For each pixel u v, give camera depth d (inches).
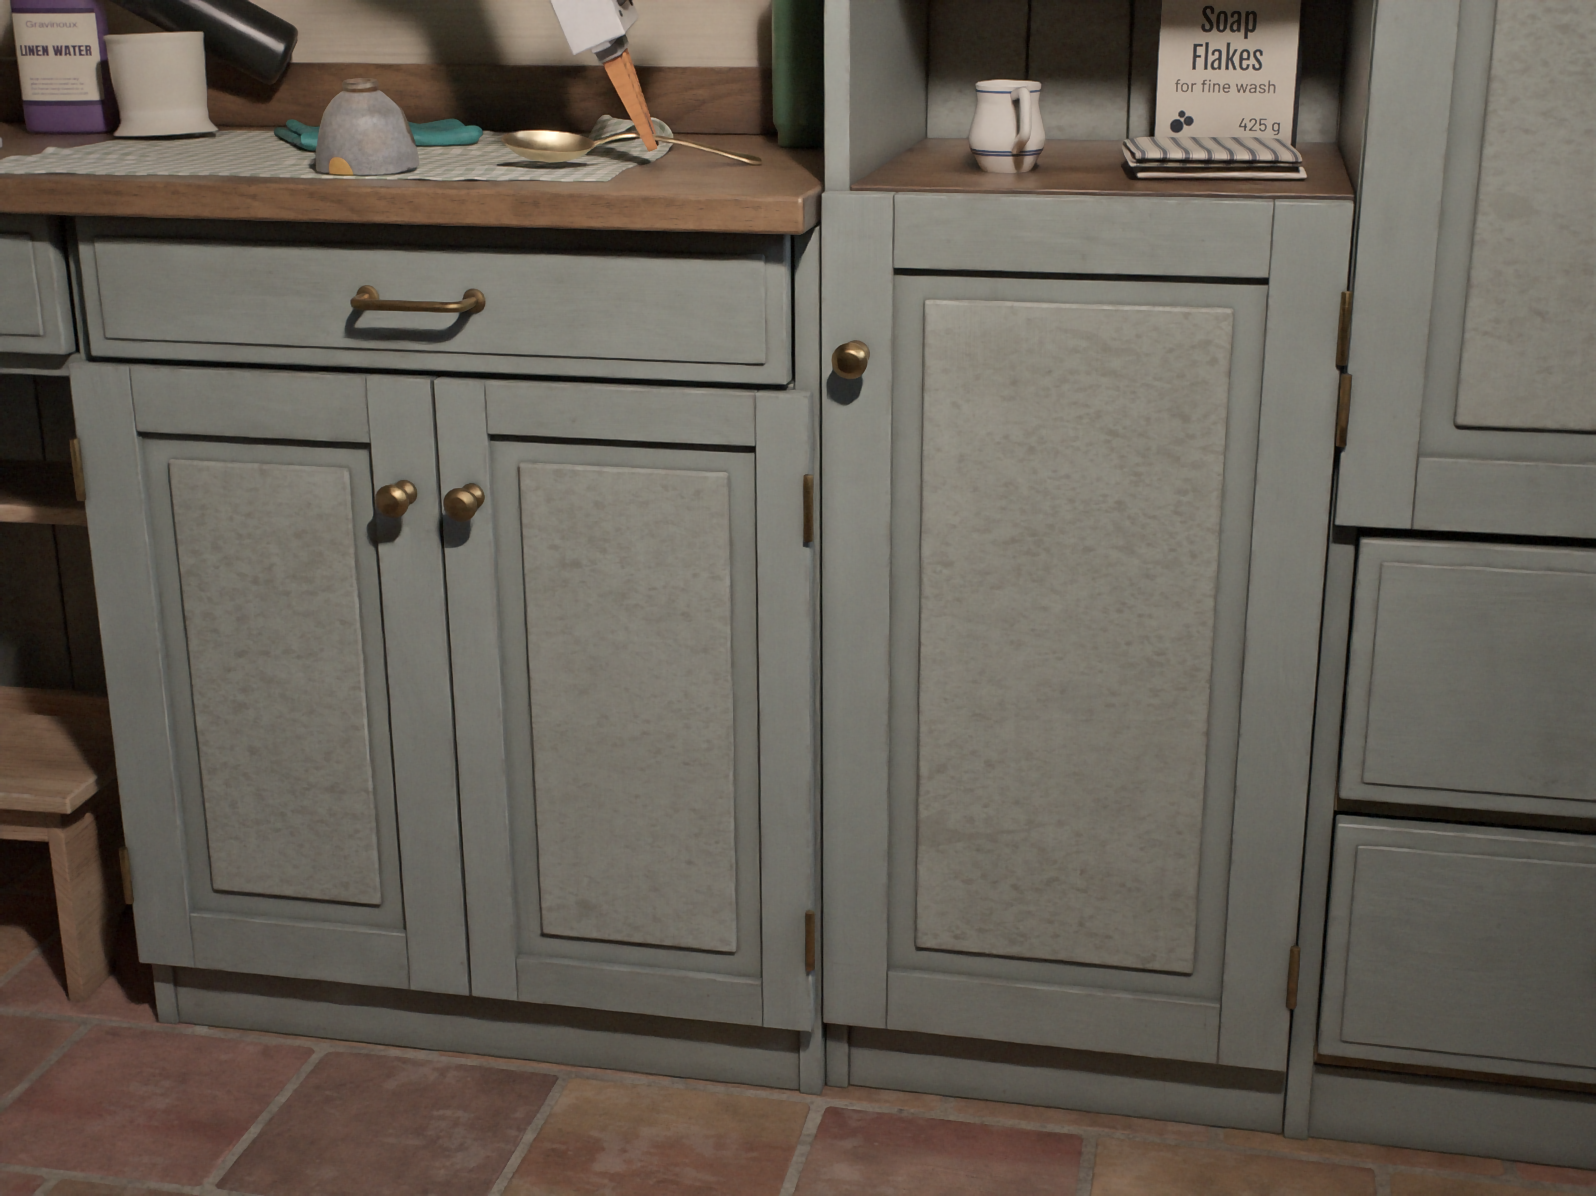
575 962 77.98
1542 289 63.82
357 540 74.68
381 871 78.86
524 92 86.45
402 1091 79.06
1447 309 64.83
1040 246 66.55
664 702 73.80
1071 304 67.12
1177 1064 75.90
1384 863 70.57
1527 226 63.34
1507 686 67.77
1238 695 70.19
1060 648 70.79
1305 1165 74.00
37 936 91.52
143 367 74.00
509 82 86.46
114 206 70.71
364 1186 73.12
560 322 70.05
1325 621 69.31
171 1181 73.57
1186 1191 72.51
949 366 68.56
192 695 78.22
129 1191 72.98
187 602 76.73
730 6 84.80
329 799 78.08
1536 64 61.88
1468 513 66.27
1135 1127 76.38
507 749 76.01
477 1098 78.54
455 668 75.01
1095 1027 74.85
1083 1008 74.71
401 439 72.63
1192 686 70.20
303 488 74.23
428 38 87.95
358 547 74.76
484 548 73.26
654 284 68.92
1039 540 69.75
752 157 74.13
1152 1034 74.44
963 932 74.96
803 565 70.86
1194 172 68.55
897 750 73.54
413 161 71.74
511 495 72.82
